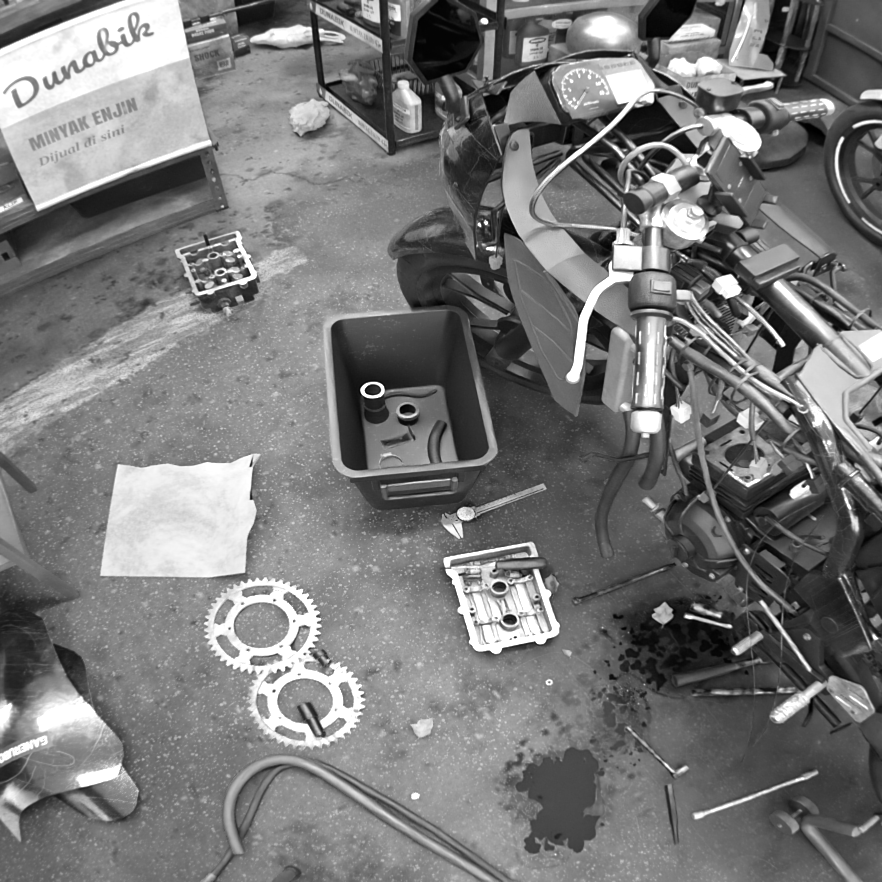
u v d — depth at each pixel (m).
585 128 0.995
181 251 1.912
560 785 1.261
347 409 1.534
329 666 1.390
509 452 1.666
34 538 1.530
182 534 1.542
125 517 1.562
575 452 1.667
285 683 1.367
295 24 2.936
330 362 1.470
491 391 1.758
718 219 0.876
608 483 1.266
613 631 1.437
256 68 2.670
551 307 1.074
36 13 1.218
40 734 1.205
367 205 2.133
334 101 2.401
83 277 1.984
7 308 1.926
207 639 1.418
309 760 1.257
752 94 2.618
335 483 1.620
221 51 2.550
